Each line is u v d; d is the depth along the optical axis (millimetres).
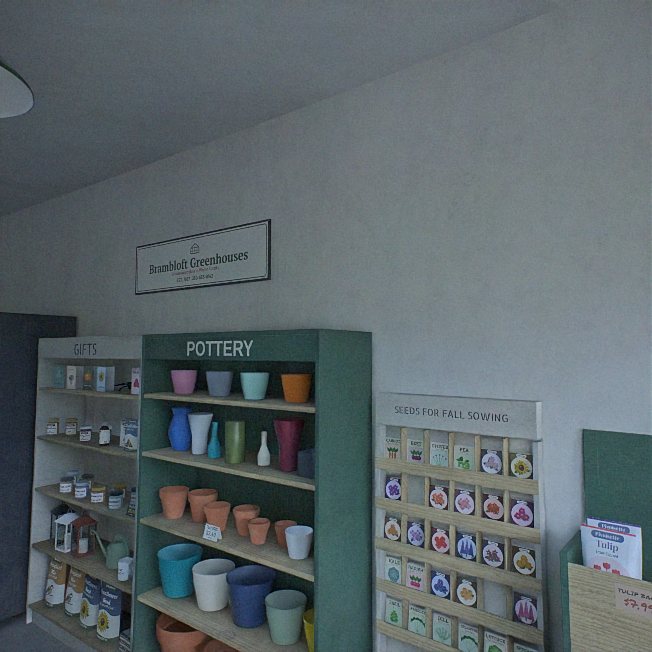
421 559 2089
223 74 2374
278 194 2755
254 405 2265
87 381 3344
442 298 2157
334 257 2510
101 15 1986
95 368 3381
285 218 2717
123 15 1982
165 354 2669
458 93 2157
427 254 2208
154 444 2811
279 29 2049
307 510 2521
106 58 2265
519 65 2011
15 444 3537
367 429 2305
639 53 1772
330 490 2083
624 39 1801
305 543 2181
